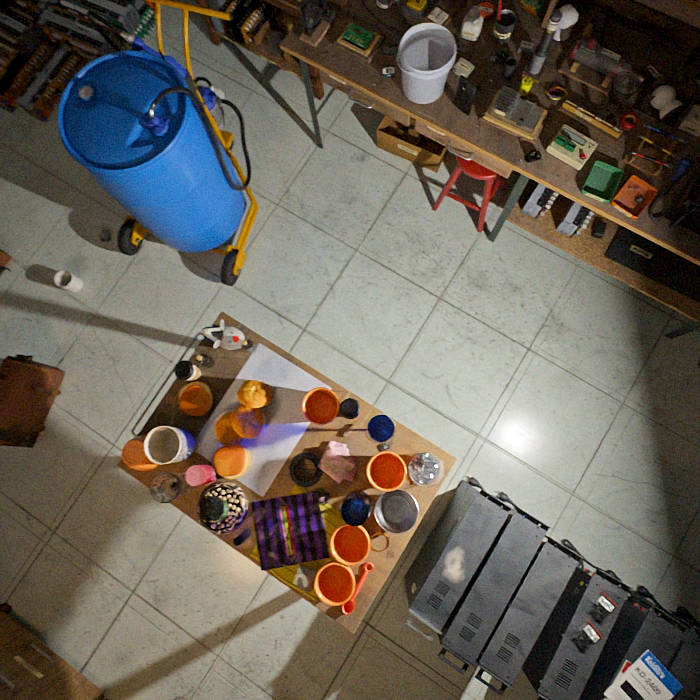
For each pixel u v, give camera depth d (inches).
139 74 76.36
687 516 93.16
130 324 107.30
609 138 74.29
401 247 106.24
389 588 94.45
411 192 108.29
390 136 104.40
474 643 74.62
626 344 99.49
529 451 97.13
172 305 107.41
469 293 103.48
